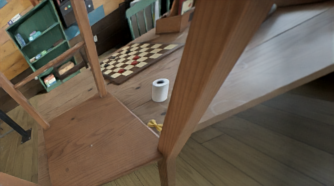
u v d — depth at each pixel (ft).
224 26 0.297
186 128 0.606
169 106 0.609
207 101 0.478
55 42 8.238
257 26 0.295
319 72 0.922
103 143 1.270
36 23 7.688
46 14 7.513
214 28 0.315
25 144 6.263
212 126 2.908
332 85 2.410
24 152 5.837
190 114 0.522
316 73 0.923
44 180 1.418
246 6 0.256
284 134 2.280
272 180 2.006
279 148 2.196
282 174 1.999
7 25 7.499
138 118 1.276
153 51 2.089
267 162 2.155
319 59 0.945
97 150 1.248
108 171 1.055
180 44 1.859
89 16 8.045
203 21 0.327
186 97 0.494
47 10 7.406
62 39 7.791
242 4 0.257
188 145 2.883
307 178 1.869
